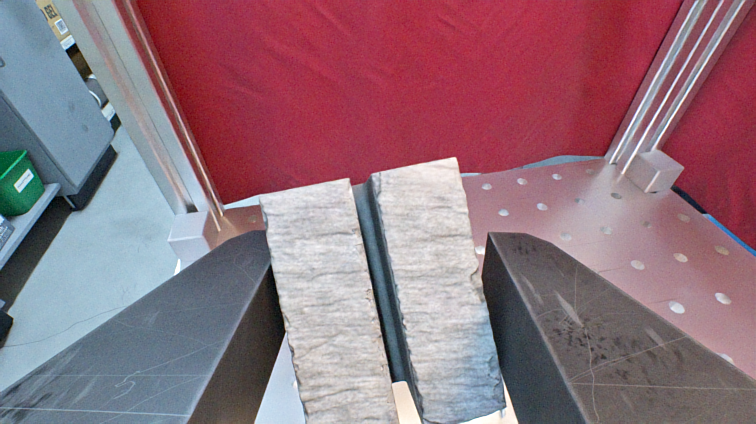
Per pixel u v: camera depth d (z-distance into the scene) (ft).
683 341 0.201
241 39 1.080
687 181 1.457
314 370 0.261
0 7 4.072
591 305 0.229
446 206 0.273
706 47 1.234
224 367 0.197
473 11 1.145
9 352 3.616
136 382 0.180
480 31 1.190
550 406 0.194
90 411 0.167
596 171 1.590
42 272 4.364
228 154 1.347
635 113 1.456
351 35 1.123
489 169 1.589
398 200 0.268
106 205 5.258
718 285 1.140
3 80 3.970
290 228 0.261
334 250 0.266
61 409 0.168
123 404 0.169
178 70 1.104
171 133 1.069
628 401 0.168
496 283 0.290
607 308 0.226
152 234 4.797
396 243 0.268
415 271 0.269
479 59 1.254
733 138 1.271
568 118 1.537
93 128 5.429
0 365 3.519
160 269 4.355
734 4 1.136
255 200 5.262
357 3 1.058
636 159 1.489
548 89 1.385
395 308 0.300
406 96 1.293
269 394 0.929
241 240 0.307
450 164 0.274
